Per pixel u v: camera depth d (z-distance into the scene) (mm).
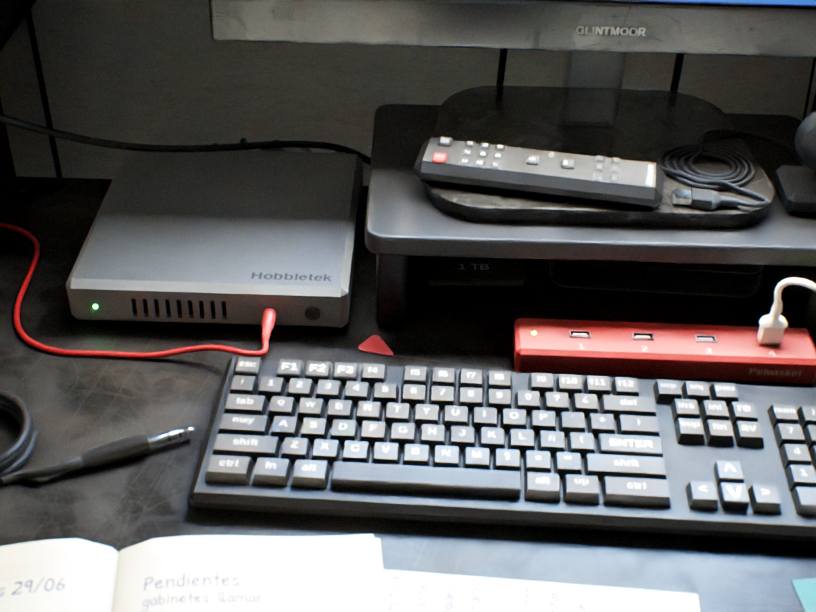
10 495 708
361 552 668
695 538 697
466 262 896
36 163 1402
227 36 809
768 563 683
